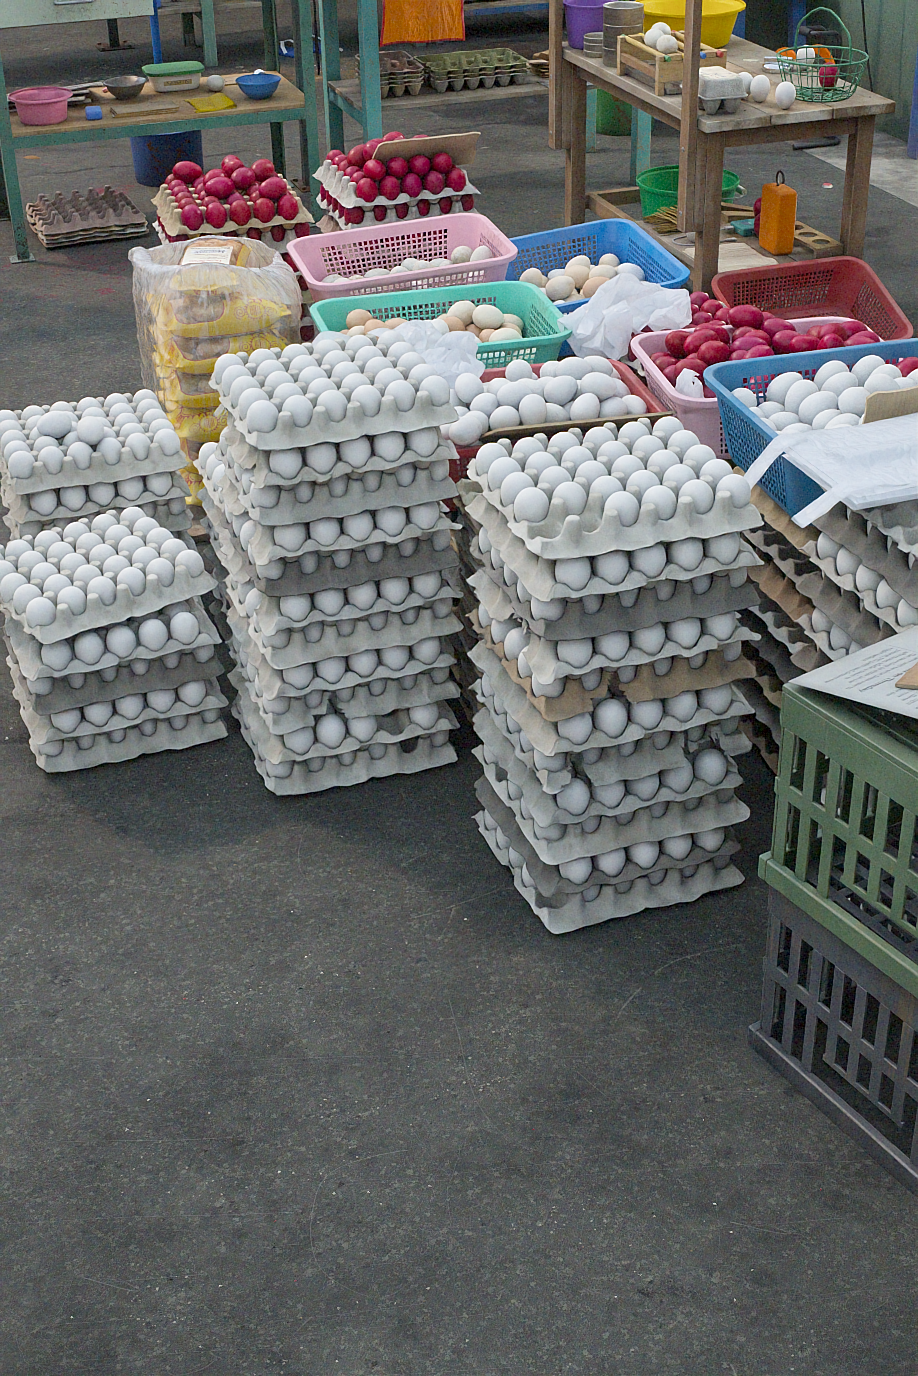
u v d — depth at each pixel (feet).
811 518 6.914
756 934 7.850
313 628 8.474
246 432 8.000
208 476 9.710
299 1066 7.203
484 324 10.573
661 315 10.024
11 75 22.826
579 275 11.706
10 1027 7.436
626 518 7.044
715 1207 6.524
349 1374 5.940
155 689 8.947
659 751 7.634
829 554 7.568
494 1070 7.159
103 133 15.948
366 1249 6.392
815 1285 6.211
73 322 14.800
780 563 8.370
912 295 14.929
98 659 8.779
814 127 13.192
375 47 16.378
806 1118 6.895
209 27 22.738
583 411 9.168
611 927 7.914
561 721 7.390
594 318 10.156
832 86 13.337
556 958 7.741
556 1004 7.488
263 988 7.614
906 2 18.617
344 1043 7.312
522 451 7.513
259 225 11.911
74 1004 7.551
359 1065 7.200
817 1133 6.826
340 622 8.514
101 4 15.391
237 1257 6.373
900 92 19.032
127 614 8.796
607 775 7.549
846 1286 6.204
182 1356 6.014
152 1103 7.041
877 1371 5.903
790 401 8.479
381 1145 6.823
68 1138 6.888
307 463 8.036
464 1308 6.161
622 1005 7.474
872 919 6.583
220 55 23.556
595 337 10.117
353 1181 6.670
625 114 19.423
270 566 8.255
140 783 8.964
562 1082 7.093
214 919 8.022
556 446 7.557
